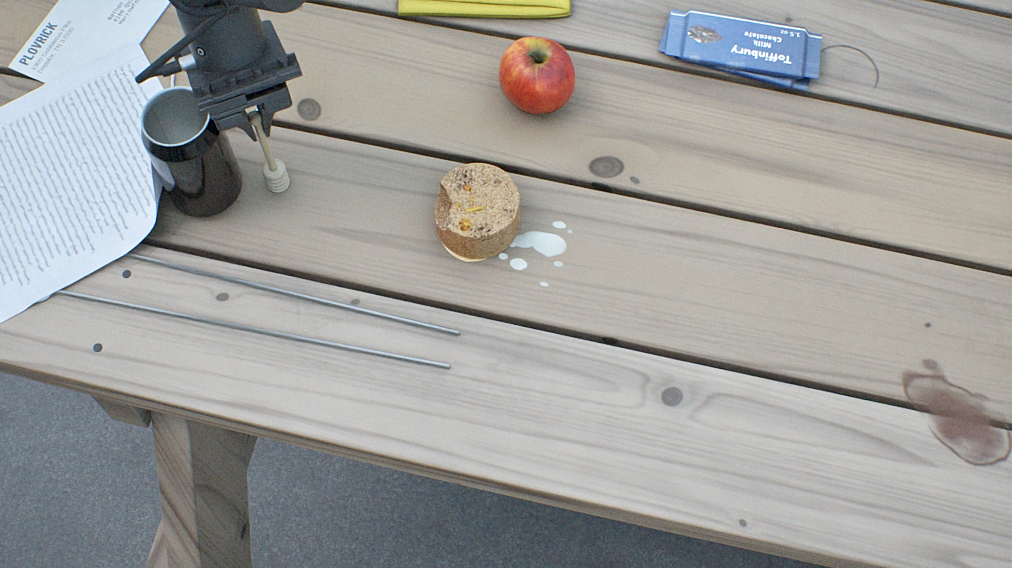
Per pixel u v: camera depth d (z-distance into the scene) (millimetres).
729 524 952
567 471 973
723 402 995
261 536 1701
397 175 1090
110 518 1713
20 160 1102
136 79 909
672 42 1130
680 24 1138
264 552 1691
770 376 1016
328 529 1705
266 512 1716
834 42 1146
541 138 1104
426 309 1034
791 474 969
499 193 1035
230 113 900
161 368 1014
